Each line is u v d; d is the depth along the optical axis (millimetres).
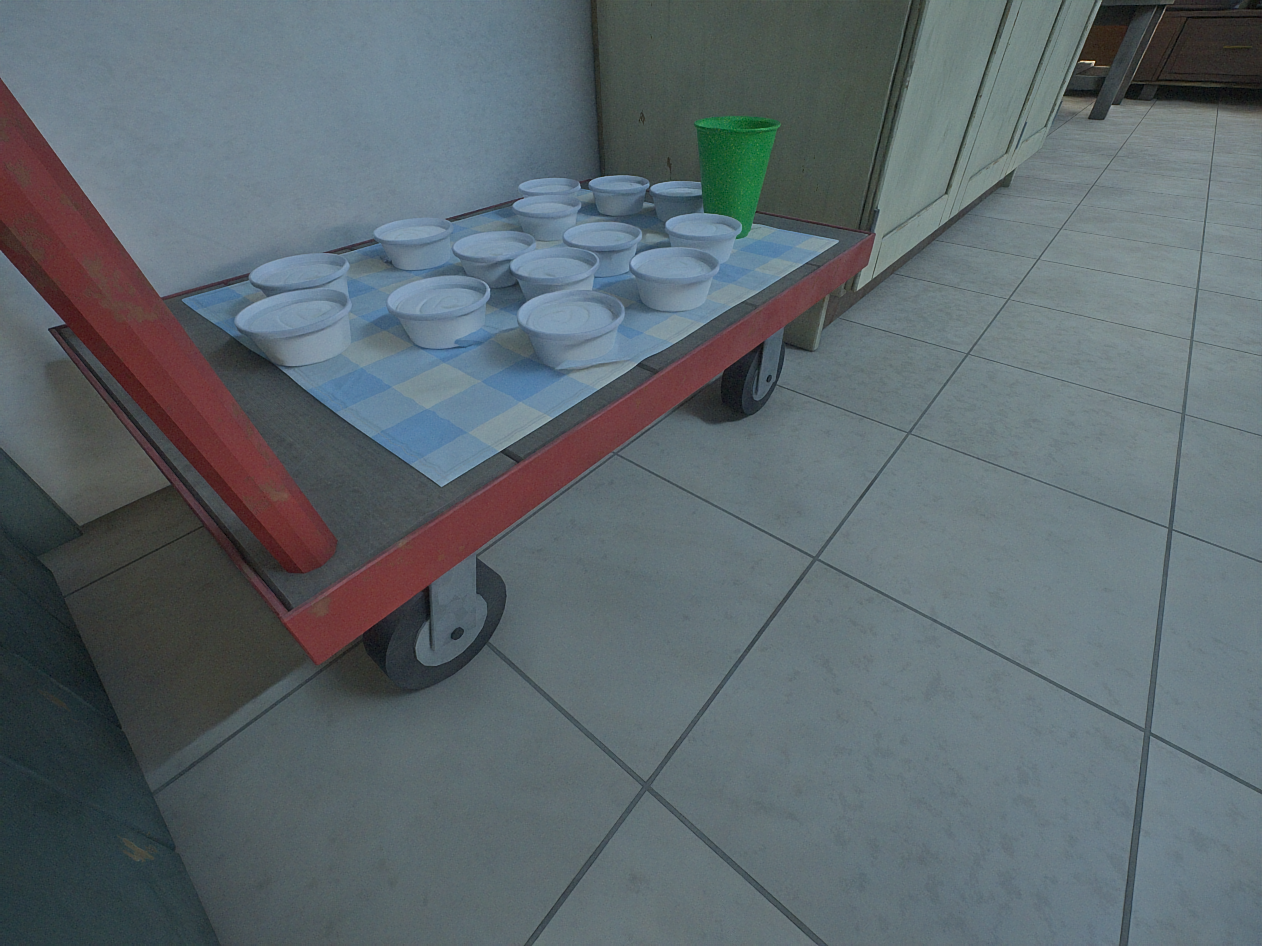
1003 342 814
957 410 678
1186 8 2593
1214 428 641
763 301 459
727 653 427
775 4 607
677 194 627
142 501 573
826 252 549
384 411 338
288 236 584
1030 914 301
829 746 371
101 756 320
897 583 476
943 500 555
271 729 386
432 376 370
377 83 590
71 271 147
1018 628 440
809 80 623
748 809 343
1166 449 613
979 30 697
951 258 1089
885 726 381
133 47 445
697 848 327
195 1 462
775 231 601
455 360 387
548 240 585
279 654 432
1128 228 1217
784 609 457
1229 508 540
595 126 840
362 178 617
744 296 466
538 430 322
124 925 229
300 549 233
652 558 502
